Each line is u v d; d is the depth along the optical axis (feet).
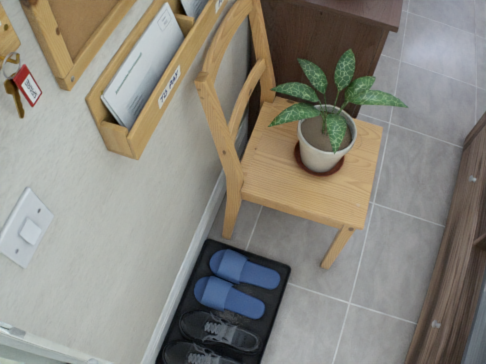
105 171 2.318
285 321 5.015
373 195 5.795
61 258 2.103
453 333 3.960
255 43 3.990
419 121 6.394
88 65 1.816
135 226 3.038
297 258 5.385
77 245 2.241
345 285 5.214
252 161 4.329
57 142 1.775
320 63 4.411
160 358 4.783
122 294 3.182
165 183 3.410
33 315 1.962
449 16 7.628
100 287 2.720
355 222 4.016
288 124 4.542
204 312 4.912
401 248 5.431
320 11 3.832
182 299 5.076
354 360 4.780
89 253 2.417
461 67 6.973
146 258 3.510
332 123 3.359
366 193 4.160
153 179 3.111
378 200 5.759
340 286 5.209
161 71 2.339
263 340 4.898
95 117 1.985
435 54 7.102
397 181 5.897
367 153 4.376
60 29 1.487
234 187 4.163
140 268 3.431
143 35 2.148
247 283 5.225
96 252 2.509
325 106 3.736
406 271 5.283
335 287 5.204
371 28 3.778
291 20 4.052
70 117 1.814
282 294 5.084
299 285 5.222
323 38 4.103
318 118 4.031
